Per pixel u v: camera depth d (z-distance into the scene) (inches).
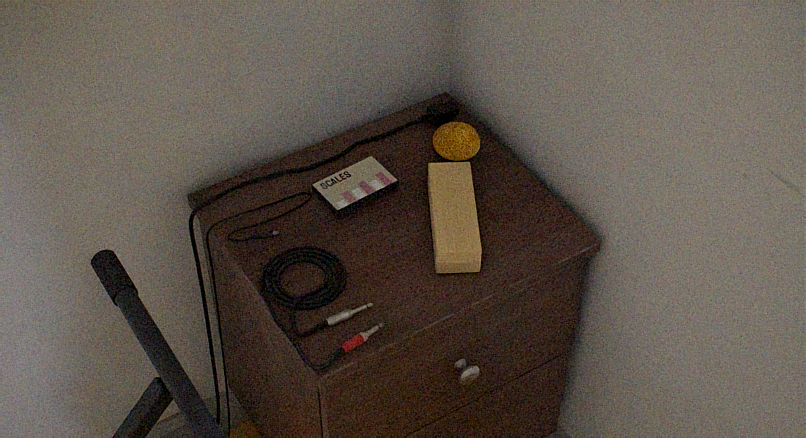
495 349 67.04
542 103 66.39
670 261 61.37
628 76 58.23
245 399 77.89
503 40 67.40
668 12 53.59
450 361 65.11
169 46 61.34
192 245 68.25
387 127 71.82
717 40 51.41
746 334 58.00
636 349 67.92
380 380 62.35
